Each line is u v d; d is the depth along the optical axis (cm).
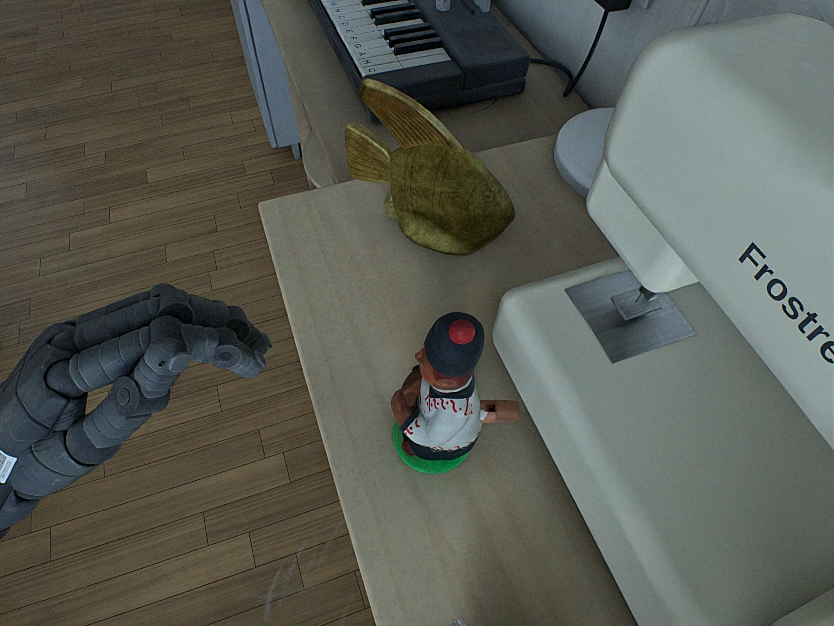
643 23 63.8
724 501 29.5
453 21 76.9
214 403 119.5
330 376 42.0
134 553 101.0
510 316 37.6
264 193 158.2
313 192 53.7
